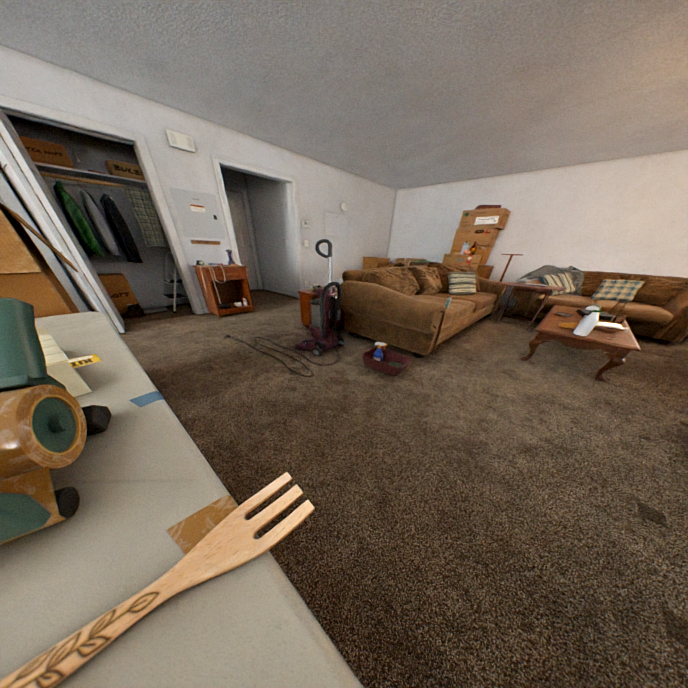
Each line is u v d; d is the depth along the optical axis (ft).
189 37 4.335
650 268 9.474
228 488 2.760
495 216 10.823
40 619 0.519
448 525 2.472
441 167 10.508
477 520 2.526
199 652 0.485
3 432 0.620
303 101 6.114
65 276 6.542
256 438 3.492
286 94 5.858
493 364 6.112
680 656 1.714
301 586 1.989
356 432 3.677
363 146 8.657
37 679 0.430
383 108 6.289
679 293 8.130
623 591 2.038
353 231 13.596
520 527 2.479
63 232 5.557
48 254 6.170
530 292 9.670
